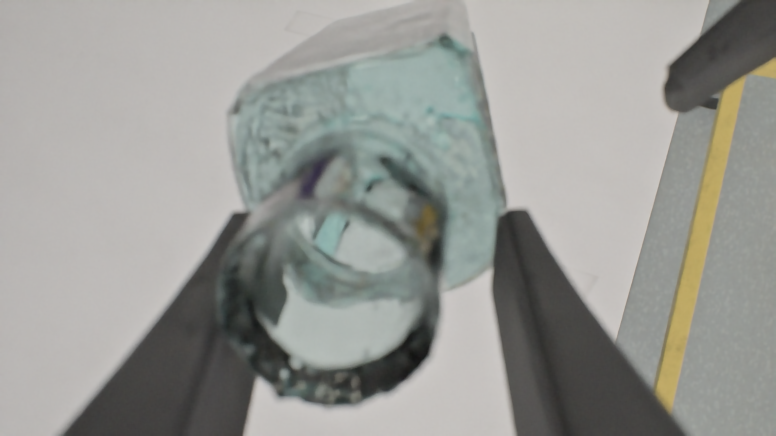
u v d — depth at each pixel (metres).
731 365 1.173
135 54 0.506
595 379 0.065
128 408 0.062
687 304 1.023
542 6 0.444
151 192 0.471
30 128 0.508
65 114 0.505
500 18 0.449
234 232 0.087
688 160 1.283
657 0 0.428
